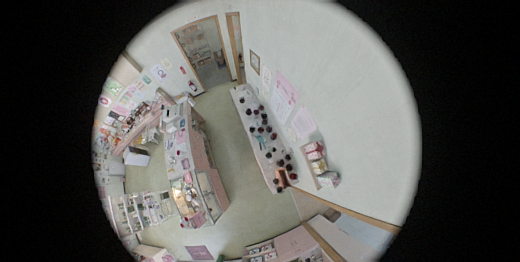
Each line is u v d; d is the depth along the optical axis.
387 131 0.142
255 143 1.274
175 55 1.125
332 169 0.503
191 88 2.161
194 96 2.567
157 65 1.036
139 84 1.039
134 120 1.579
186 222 0.929
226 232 1.670
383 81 0.098
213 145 2.192
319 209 1.798
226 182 1.984
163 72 1.285
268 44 0.513
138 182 1.824
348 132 0.321
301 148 0.625
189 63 1.508
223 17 0.817
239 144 2.200
